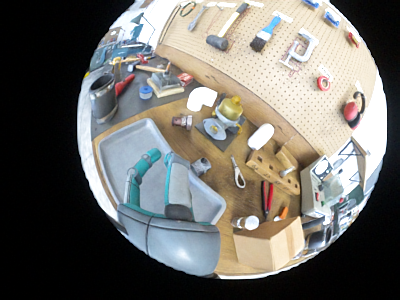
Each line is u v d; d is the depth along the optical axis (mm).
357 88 147
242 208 173
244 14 262
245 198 197
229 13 279
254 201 199
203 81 533
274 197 231
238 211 163
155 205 90
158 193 112
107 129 95
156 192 111
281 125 446
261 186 241
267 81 380
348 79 173
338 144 299
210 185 187
